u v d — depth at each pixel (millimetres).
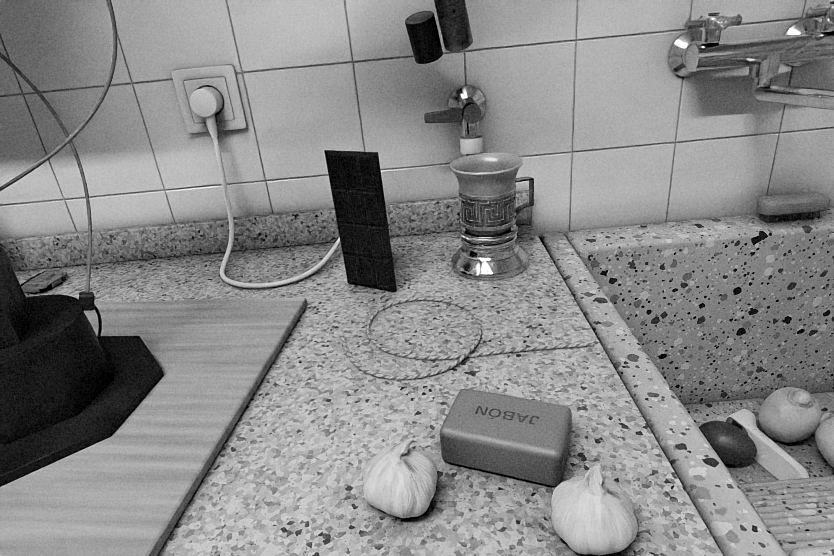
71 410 477
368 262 675
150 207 828
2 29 716
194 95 726
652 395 500
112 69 457
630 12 727
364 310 646
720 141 807
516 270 690
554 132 794
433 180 821
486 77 759
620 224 860
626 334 590
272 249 841
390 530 372
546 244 821
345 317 635
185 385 523
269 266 784
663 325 856
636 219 857
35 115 765
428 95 767
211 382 523
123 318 656
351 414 482
